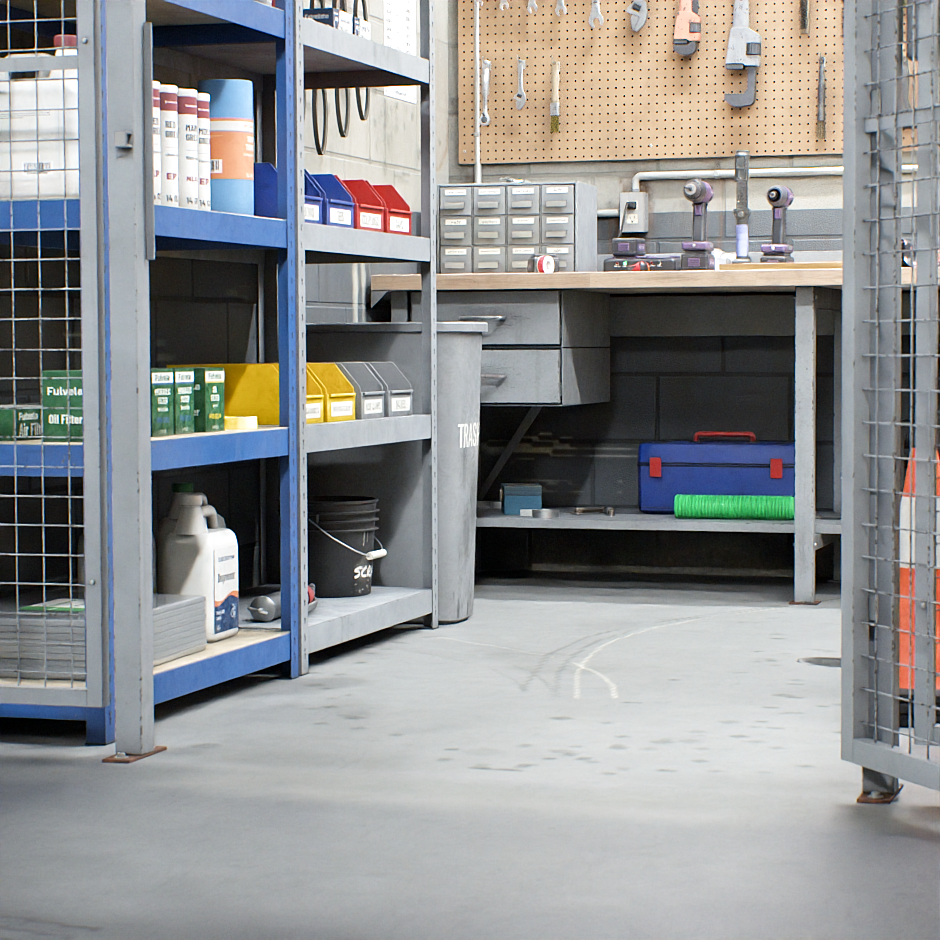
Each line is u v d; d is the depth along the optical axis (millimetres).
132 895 3119
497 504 7378
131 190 4096
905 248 6422
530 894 3113
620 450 7425
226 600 4995
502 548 7556
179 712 4670
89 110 4125
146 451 4148
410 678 5129
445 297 6798
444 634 5904
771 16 7194
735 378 7305
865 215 3688
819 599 6673
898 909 3025
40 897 3112
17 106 4337
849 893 3113
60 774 4002
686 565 7381
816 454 7243
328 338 6112
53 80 4319
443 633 5924
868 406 3706
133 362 4112
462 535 6117
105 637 4183
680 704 4743
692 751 4197
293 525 5117
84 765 4086
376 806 3710
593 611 6396
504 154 7465
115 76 4094
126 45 4085
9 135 4345
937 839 3449
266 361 6138
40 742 4326
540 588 7004
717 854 3352
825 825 3551
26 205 4283
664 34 7294
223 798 3782
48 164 4322
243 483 6035
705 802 3731
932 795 3783
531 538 7526
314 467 6155
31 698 4217
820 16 7150
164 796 3801
